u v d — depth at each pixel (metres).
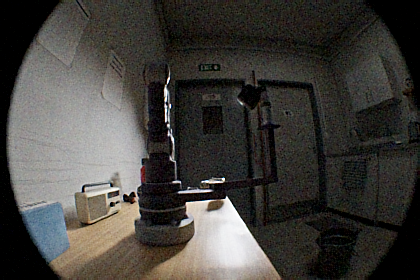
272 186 2.186
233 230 0.421
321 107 2.262
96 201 0.441
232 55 2.299
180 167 2.157
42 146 0.322
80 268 0.176
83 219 0.382
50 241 0.174
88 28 0.479
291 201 2.170
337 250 0.725
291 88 2.410
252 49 2.324
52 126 0.369
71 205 0.425
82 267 0.182
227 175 2.176
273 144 0.501
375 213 1.124
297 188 2.200
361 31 1.454
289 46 2.400
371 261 0.637
